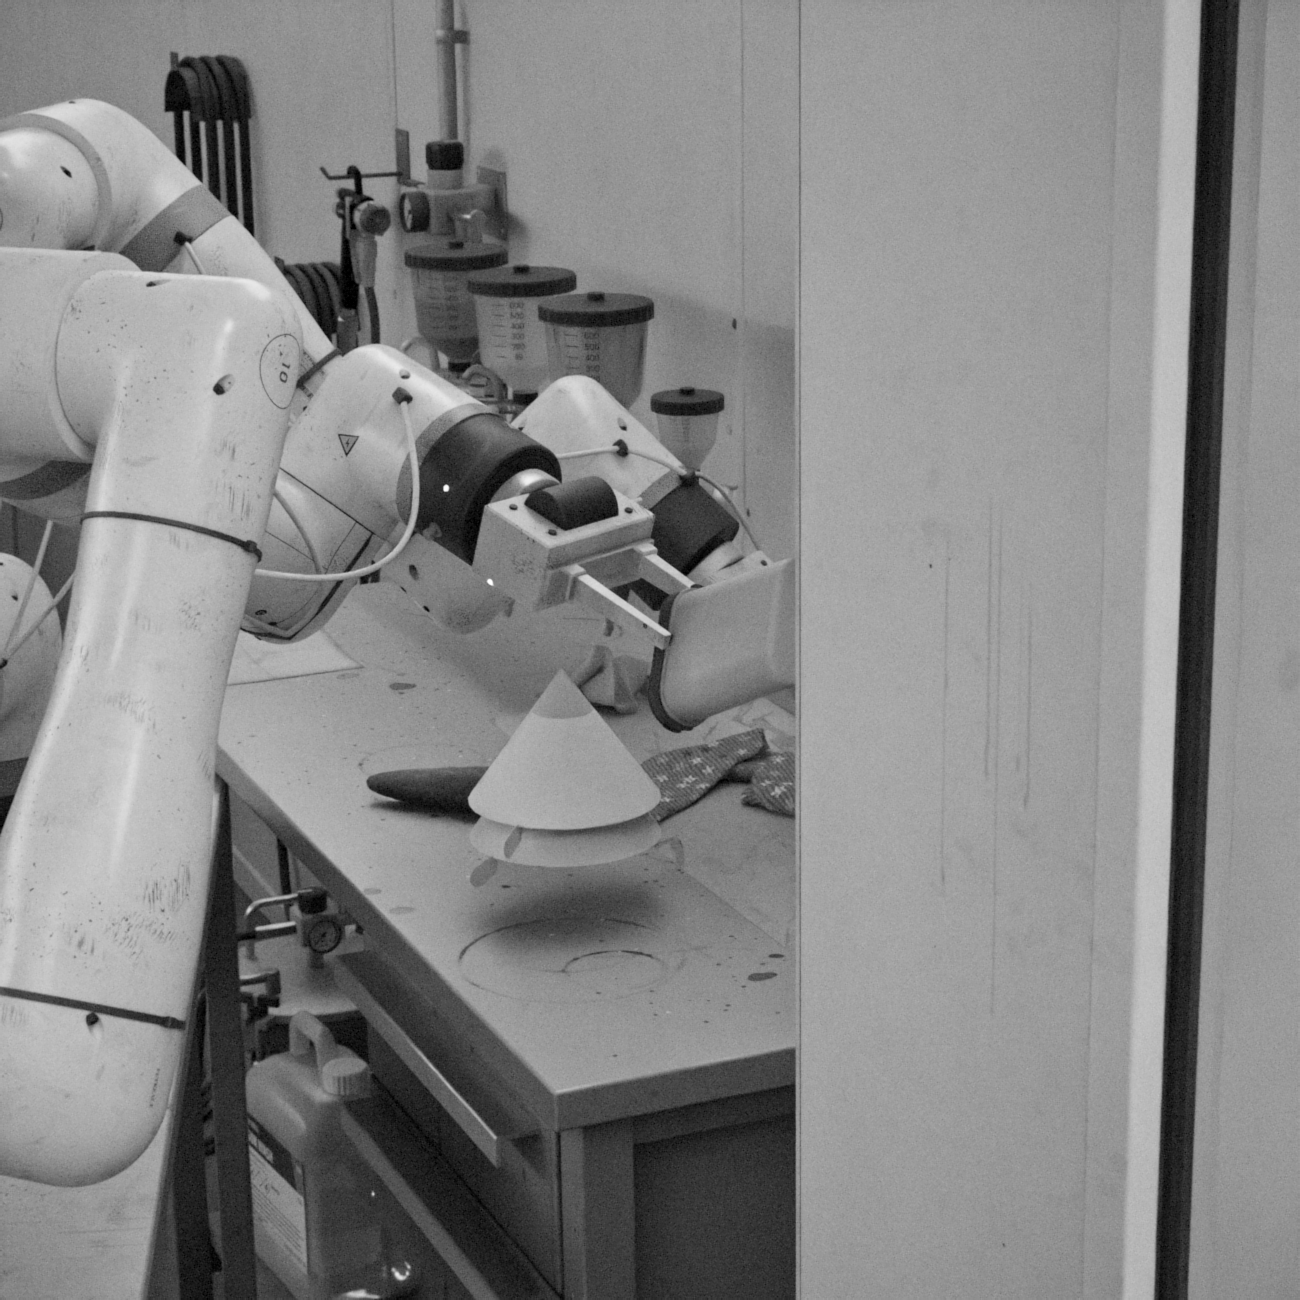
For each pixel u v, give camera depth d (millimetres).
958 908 1351
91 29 5155
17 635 2407
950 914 1357
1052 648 1264
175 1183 3243
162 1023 1605
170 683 1625
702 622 1948
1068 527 1242
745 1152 2099
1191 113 1154
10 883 1599
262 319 1661
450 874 2343
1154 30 1143
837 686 1402
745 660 1894
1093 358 1212
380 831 2445
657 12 2911
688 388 2550
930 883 1366
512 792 2225
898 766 1372
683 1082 1980
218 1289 3551
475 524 2060
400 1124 2386
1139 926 1241
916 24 1272
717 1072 1989
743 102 2755
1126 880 1241
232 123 4254
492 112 3372
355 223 3615
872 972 1417
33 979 1577
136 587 1626
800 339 1459
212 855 2520
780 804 2458
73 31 5286
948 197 1273
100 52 5114
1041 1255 1341
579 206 3163
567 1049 2009
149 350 1651
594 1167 2004
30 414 1686
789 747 2645
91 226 2244
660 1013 2067
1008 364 1258
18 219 2144
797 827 1541
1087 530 1232
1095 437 1218
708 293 2881
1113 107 1177
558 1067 1981
